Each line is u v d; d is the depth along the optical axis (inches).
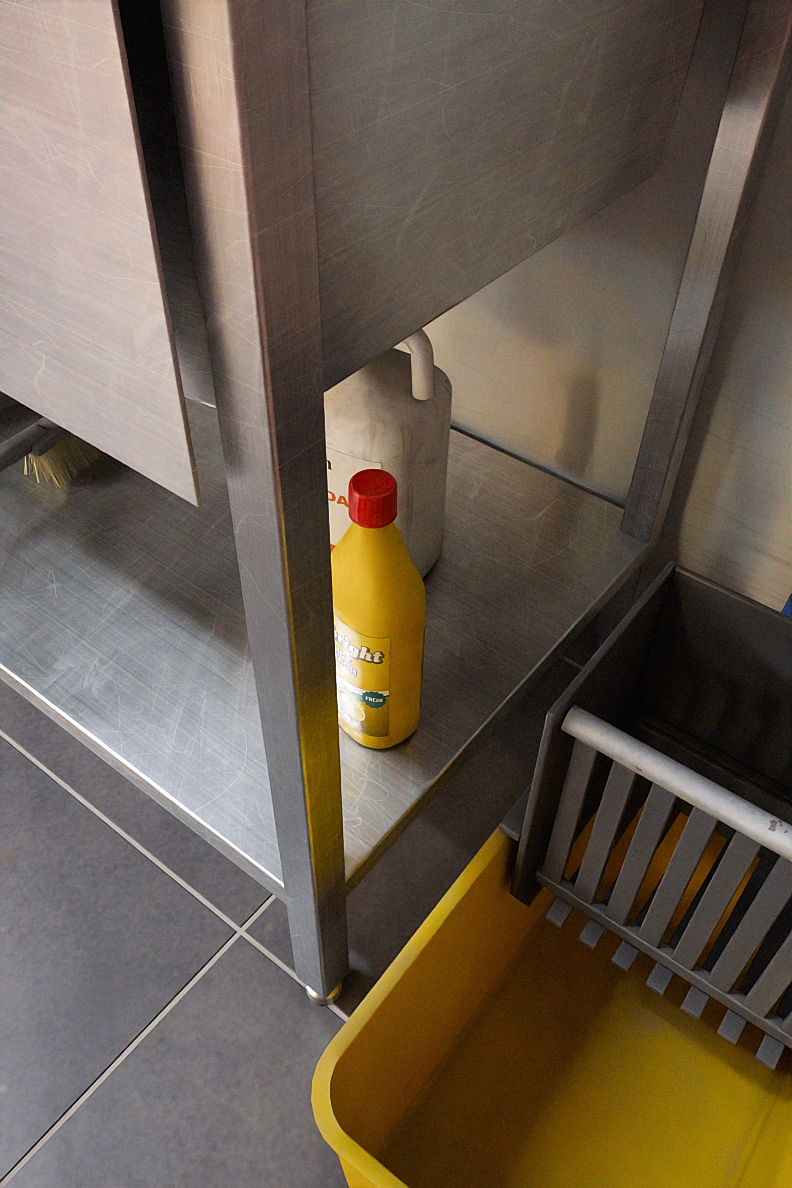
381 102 16.52
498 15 17.97
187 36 12.48
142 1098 32.58
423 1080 31.43
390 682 30.54
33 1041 33.79
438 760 32.98
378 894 37.96
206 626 37.05
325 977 32.57
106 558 39.55
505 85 19.29
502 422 45.96
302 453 17.33
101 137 13.71
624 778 23.49
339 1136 21.88
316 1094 22.49
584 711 23.46
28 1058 33.39
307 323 15.75
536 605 38.25
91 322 16.70
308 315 15.67
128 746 33.08
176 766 32.56
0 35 13.83
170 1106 32.43
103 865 38.55
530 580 39.23
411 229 19.11
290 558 18.63
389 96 16.61
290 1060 33.54
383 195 17.84
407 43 16.32
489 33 18.02
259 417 16.29
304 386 16.46
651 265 36.58
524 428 45.30
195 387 18.88
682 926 28.50
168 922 36.95
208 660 35.86
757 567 41.47
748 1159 30.53
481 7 17.45
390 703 31.32
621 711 29.77
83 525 40.93
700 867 33.44
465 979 30.32
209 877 38.30
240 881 38.21
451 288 21.49
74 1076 33.02
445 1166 30.37
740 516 40.53
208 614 37.49
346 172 16.68
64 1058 33.42
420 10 16.17
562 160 22.72
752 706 27.60
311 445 17.44
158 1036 34.00
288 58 12.86
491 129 19.66
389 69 16.27
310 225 14.72
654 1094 32.00
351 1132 26.56
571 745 25.85
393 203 18.21
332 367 19.25
